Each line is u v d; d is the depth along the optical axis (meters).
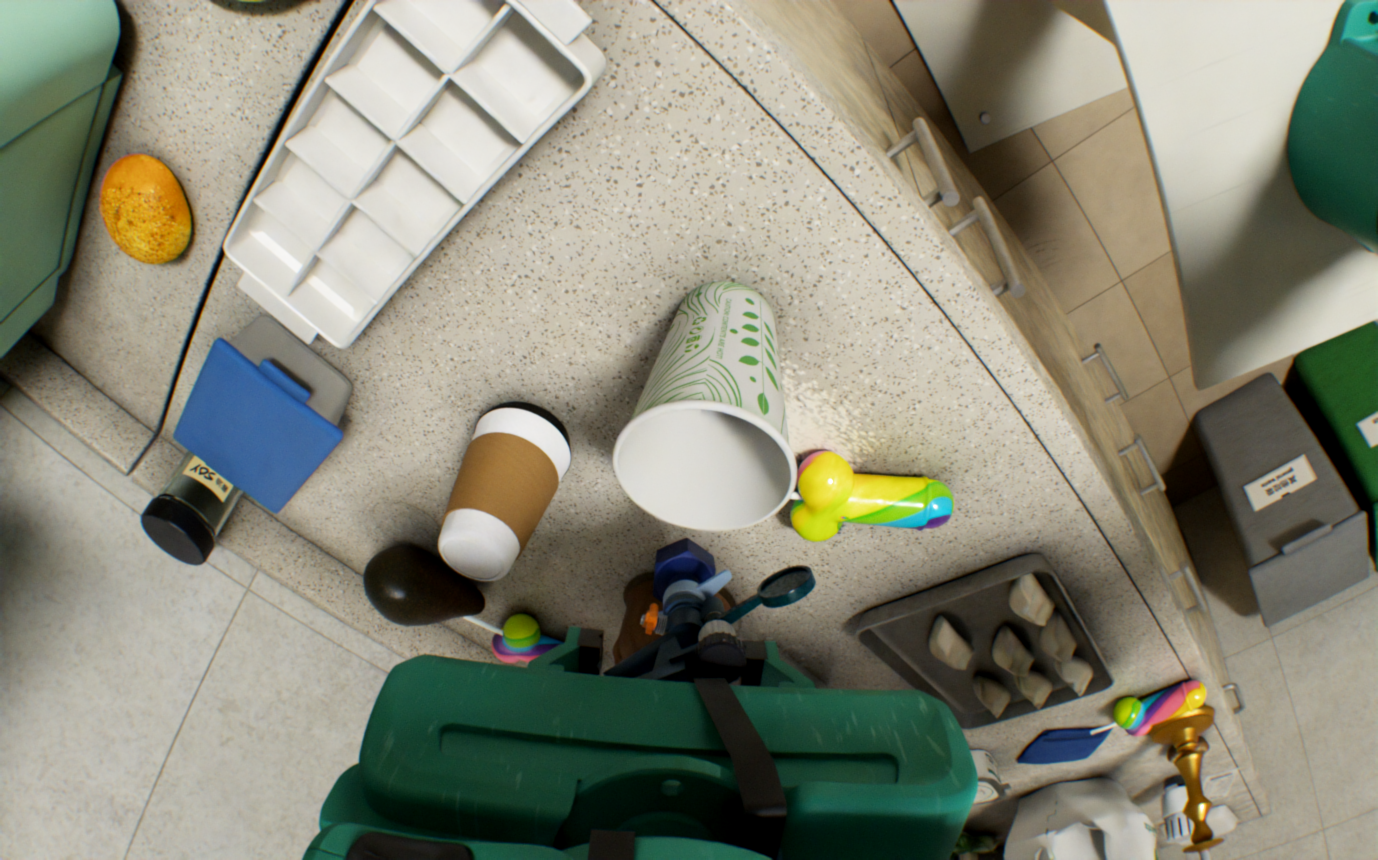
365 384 0.462
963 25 0.913
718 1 0.268
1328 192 0.293
